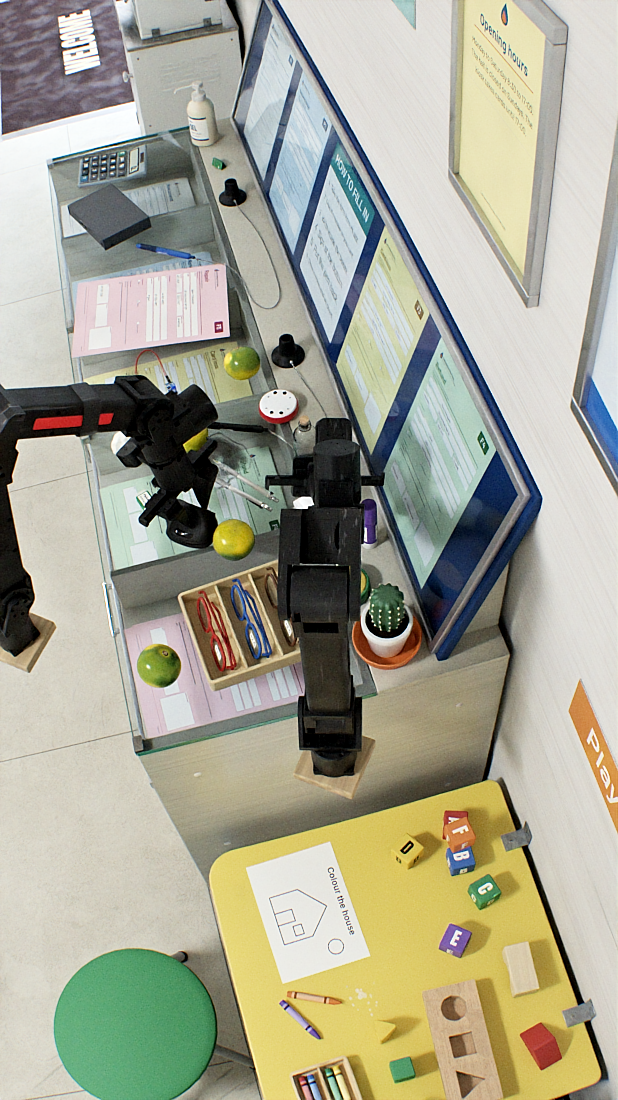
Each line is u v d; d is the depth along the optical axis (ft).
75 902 7.006
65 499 9.118
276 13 6.431
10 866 7.176
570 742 4.323
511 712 5.235
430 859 5.452
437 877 5.389
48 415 4.088
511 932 5.178
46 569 8.693
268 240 6.668
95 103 13.020
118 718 7.853
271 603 5.029
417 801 5.655
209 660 4.888
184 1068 5.477
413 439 4.954
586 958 4.755
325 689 3.977
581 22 2.516
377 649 4.770
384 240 5.128
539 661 4.528
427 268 4.761
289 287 6.382
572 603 3.904
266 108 6.780
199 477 5.068
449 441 4.611
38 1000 6.580
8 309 10.666
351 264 5.544
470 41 3.310
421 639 4.818
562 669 4.217
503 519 4.209
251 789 5.310
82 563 8.708
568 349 3.318
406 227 4.933
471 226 3.959
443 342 4.608
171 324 6.249
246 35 8.309
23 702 7.968
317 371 5.947
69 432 4.234
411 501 5.010
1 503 4.214
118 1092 5.395
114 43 14.047
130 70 9.019
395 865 5.445
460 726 5.360
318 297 6.035
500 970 5.061
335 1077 4.769
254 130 7.050
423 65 3.951
